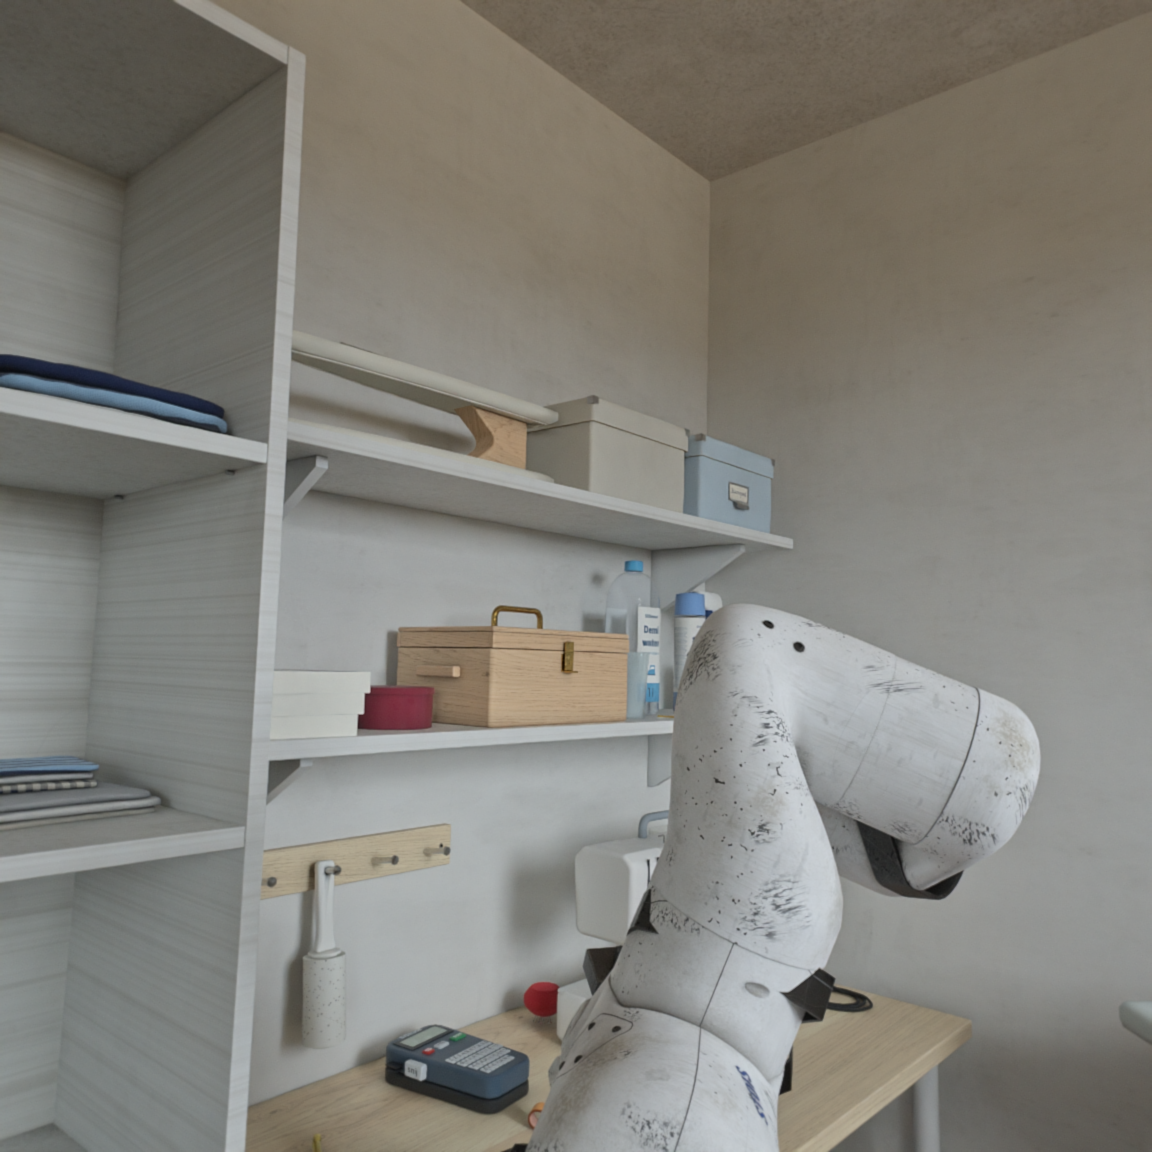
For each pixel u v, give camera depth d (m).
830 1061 1.384
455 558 1.513
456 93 1.562
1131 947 1.472
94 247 1.089
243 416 0.890
